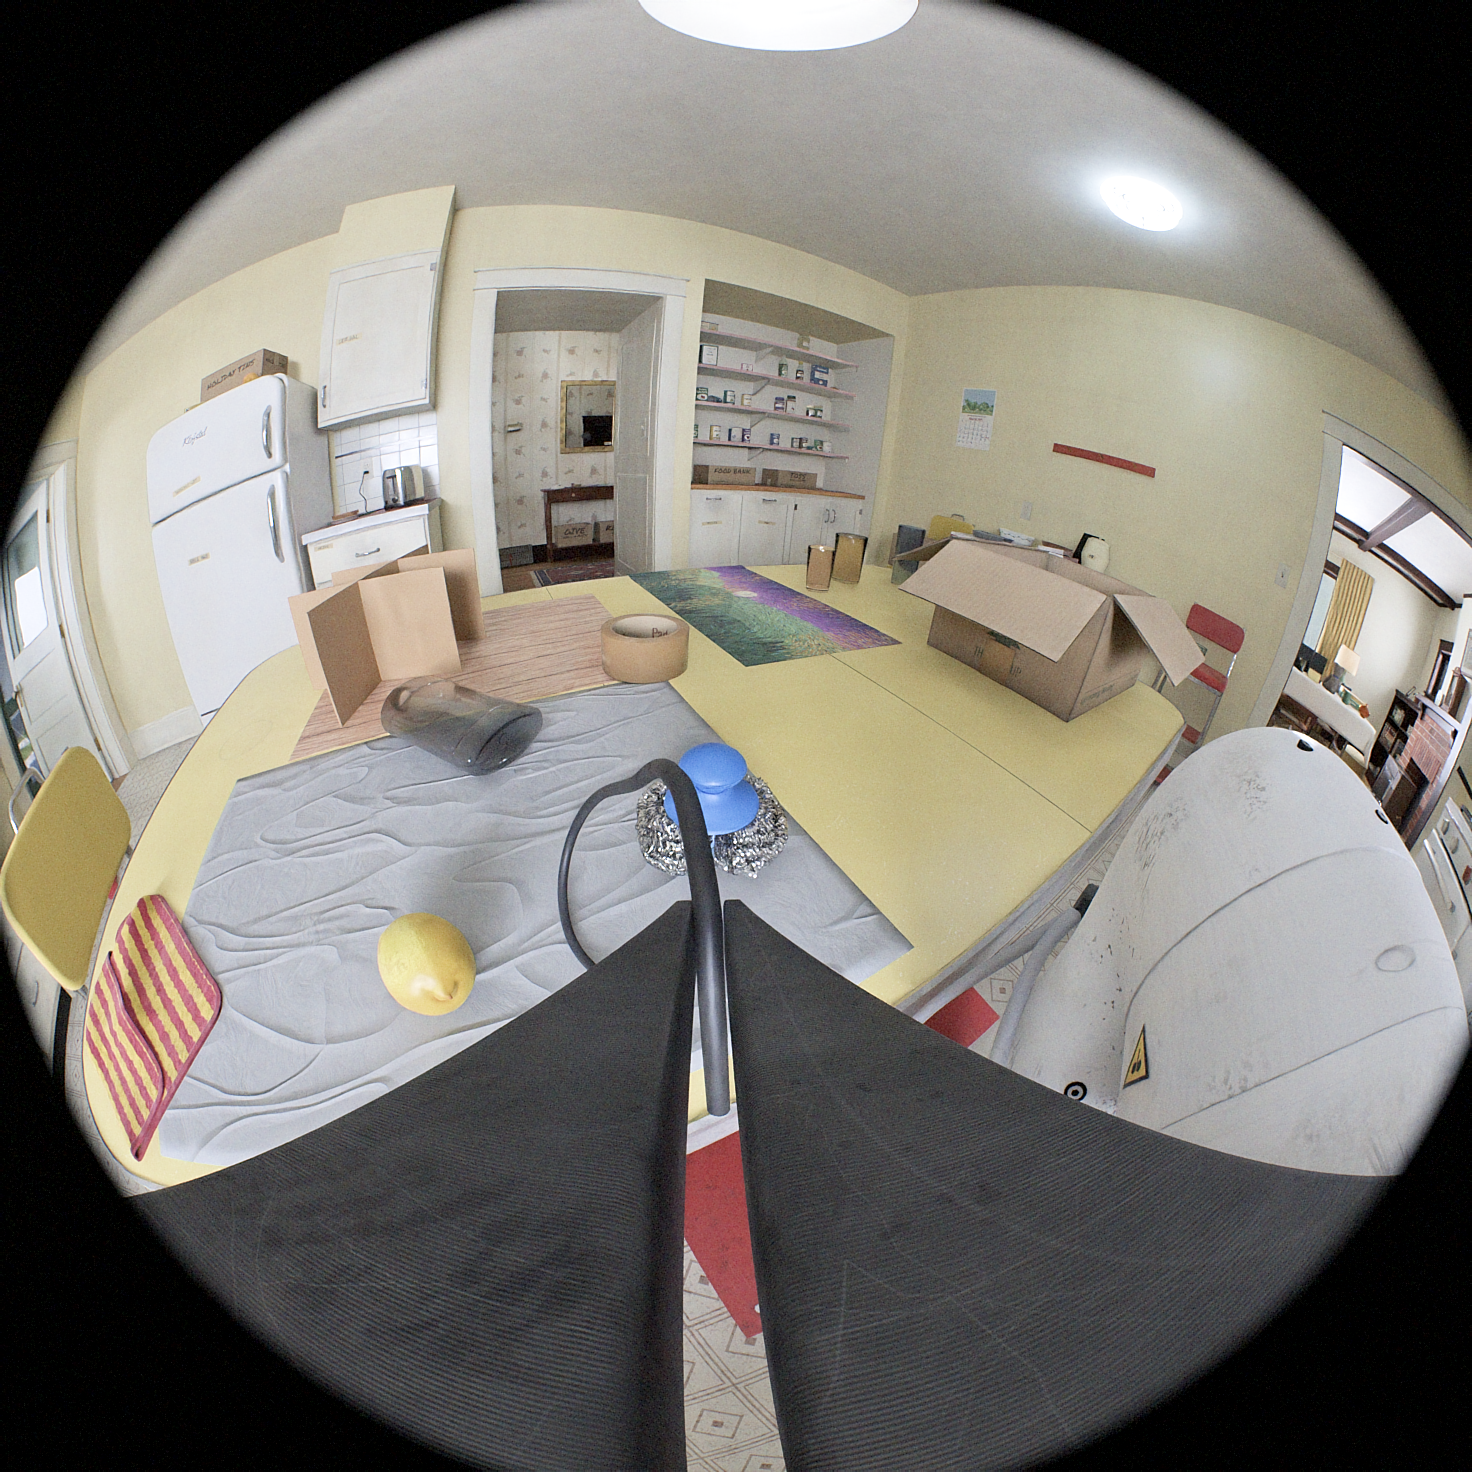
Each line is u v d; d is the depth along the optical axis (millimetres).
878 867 309
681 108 549
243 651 1116
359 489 1566
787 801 361
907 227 1385
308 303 800
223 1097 84
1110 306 1307
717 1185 591
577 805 336
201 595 885
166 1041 79
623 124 608
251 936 175
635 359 2281
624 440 2712
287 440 904
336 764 339
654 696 486
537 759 379
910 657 644
